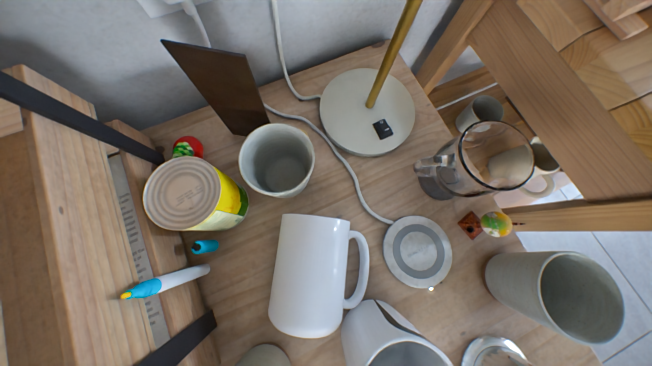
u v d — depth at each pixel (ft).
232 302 0.953
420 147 1.151
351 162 1.121
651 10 0.894
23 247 0.674
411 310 0.965
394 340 0.592
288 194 0.829
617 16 0.811
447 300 0.978
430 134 1.171
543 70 1.088
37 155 0.557
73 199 0.589
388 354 0.900
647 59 0.835
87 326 0.497
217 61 0.633
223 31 0.911
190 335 0.757
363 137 1.069
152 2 0.703
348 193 1.082
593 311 0.772
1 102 0.658
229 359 0.903
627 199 1.003
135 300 0.637
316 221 0.768
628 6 0.784
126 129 0.938
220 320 0.935
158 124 1.144
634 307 3.262
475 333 0.950
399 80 1.246
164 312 0.746
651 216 0.935
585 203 1.159
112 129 0.823
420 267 0.976
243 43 0.998
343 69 1.254
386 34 1.358
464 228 1.043
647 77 0.816
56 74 0.797
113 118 1.063
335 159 1.123
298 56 1.209
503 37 1.186
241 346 0.915
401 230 1.011
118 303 0.586
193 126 1.145
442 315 0.963
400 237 1.003
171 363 0.639
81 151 0.677
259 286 0.971
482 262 1.021
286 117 1.158
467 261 1.020
